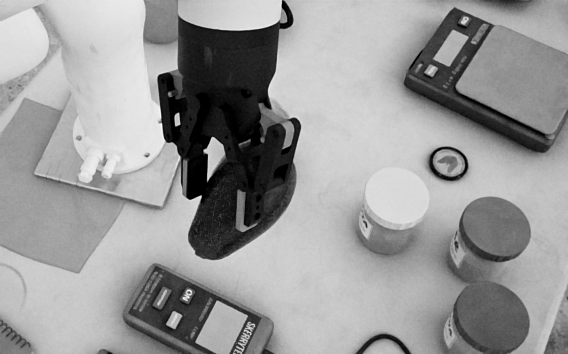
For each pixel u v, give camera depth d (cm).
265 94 58.6
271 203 64.6
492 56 110.3
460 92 107.4
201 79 57.2
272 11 56.1
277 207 65.1
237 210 62.1
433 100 111.9
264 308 95.8
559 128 105.5
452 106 109.2
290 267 98.5
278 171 60.2
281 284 97.4
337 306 95.9
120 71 89.1
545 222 101.8
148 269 95.9
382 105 111.5
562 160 106.6
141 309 92.7
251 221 62.0
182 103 65.8
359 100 112.0
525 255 99.4
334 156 107.1
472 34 113.7
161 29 119.2
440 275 98.0
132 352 93.1
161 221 102.0
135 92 94.4
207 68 56.6
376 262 98.9
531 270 98.3
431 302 96.1
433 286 97.2
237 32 55.2
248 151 60.4
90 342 93.7
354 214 102.4
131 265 98.8
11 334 93.3
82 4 80.3
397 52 116.5
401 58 115.9
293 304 96.0
